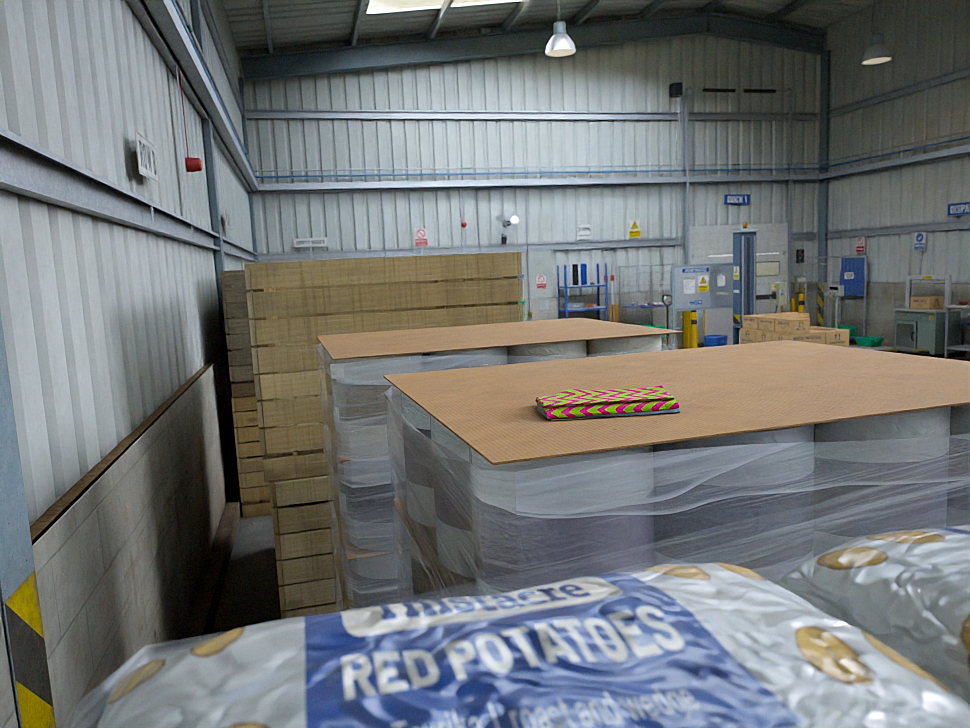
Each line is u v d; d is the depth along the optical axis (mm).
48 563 1903
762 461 1007
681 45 14060
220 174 7827
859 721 269
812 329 10730
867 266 14035
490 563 998
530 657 309
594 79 13687
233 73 11001
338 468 2458
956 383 1238
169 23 4173
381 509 2130
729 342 14746
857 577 429
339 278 3156
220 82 8697
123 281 3195
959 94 11814
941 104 12154
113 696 354
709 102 14311
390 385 2089
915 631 378
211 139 6581
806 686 292
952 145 12043
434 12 11822
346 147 12764
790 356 1653
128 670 2570
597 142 13846
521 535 955
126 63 3604
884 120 13343
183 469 3940
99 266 2873
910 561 423
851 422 1100
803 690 289
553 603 374
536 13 12744
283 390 3152
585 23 13543
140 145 3483
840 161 14493
